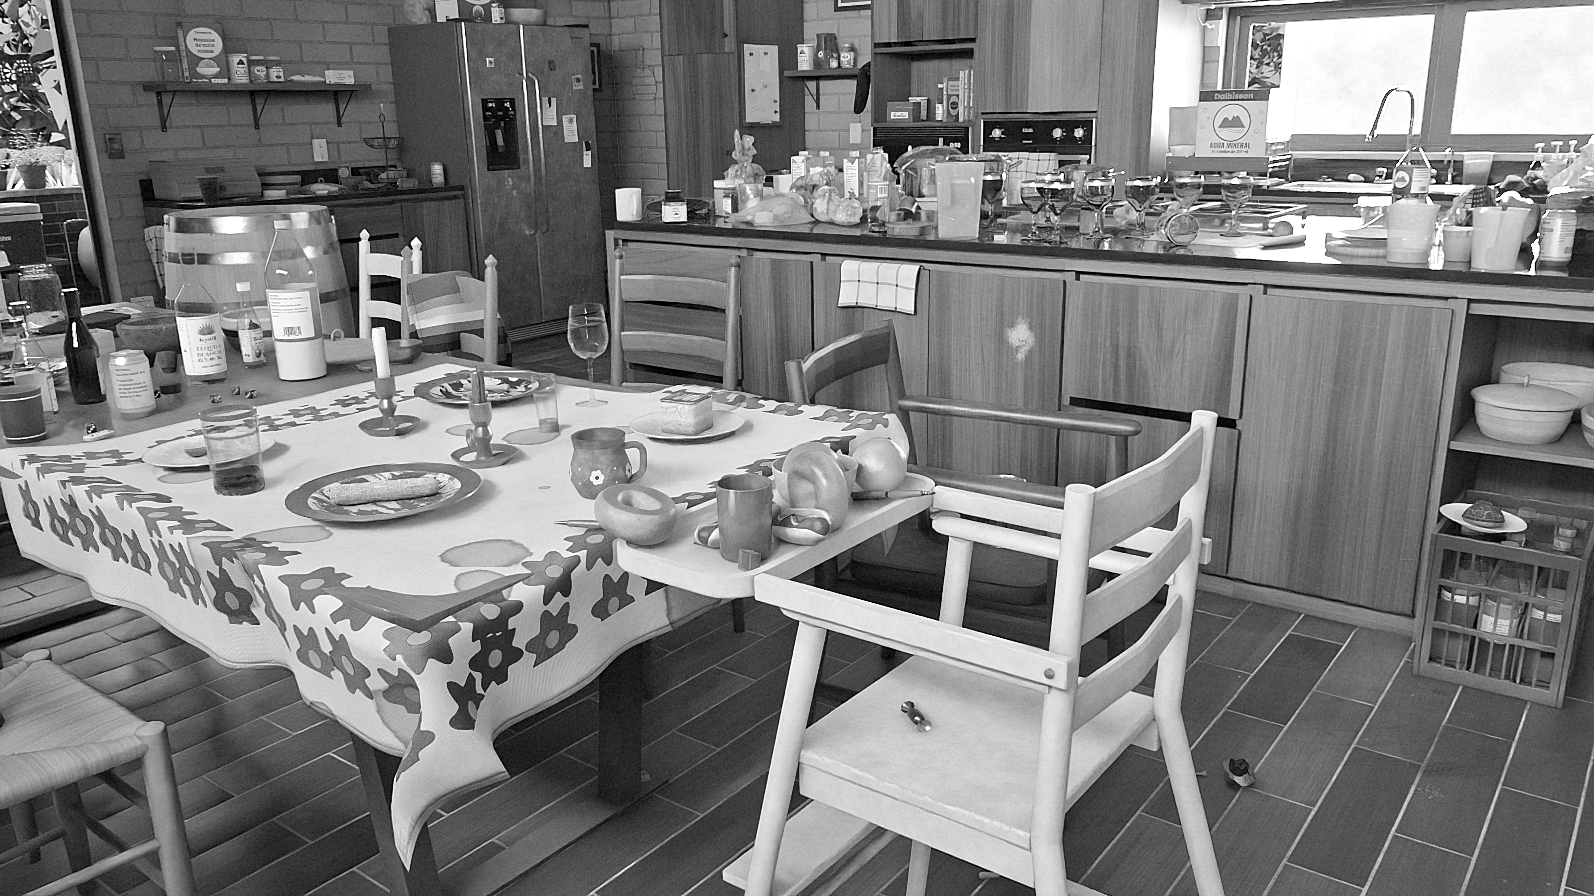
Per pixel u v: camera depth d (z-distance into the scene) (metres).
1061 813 1.235
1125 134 5.469
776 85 6.995
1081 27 5.437
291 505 1.664
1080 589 1.157
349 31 6.561
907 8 5.989
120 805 2.366
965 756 1.409
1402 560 2.897
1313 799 2.308
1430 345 2.751
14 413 2.079
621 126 8.211
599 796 2.345
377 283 6.541
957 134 5.960
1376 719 2.598
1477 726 2.562
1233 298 2.997
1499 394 2.786
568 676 1.529
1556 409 2.710
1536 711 2.619
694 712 2.686
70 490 1.790
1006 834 1.273
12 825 2.306
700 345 2.970
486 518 1.667
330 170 6.573
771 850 1.460
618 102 8.176
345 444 2.054
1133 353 3.190
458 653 1.362
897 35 6.058
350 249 6.083
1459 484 3.059
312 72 6.428
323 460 1.962
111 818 2.323
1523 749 2.469
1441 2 5.207
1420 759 2.439
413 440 2.071
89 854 2.092
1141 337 3.166
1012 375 3.426
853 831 1.634
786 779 1.432
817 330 3.813
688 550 1.509
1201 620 3.107
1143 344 3.167
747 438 2.039
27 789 1.616
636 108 8.087
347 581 1.449
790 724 1.410
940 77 6.364
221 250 4.412
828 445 1.907
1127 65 5.391
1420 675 2.791
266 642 1.574
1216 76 5.773
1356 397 2.874
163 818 1.758
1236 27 5.744
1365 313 2.819
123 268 5.816
